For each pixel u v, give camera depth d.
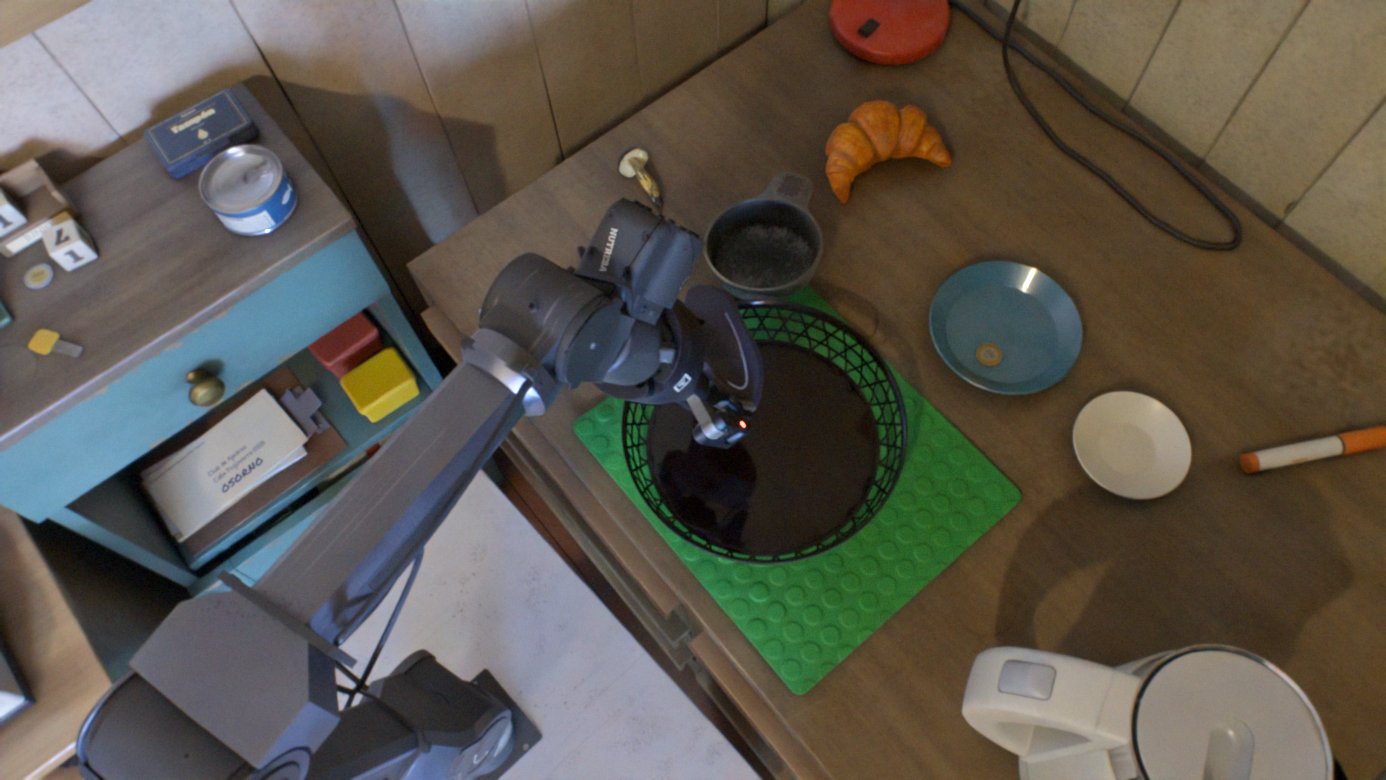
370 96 1.214
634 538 0.897
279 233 0.972
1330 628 0.849
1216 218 1.026
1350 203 0.991
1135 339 0.969
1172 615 0.857
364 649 0.883
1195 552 0.879
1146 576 0.872
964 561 0.881
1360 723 0.816
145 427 1.005
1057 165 1.058
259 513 1.316
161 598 1.306
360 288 1.070
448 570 0.912
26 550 1.031
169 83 1.029
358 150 1.263
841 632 0.853
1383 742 0.810
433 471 0.500
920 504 0.899
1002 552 0.884
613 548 0.925
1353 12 0.874
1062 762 0.714
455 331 1.025
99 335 0.929
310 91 1.151
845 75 1.117
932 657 0.847
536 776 0.836
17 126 0.957
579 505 0.943
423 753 0.648
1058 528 0.892
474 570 0.911
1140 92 1.117
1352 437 0.902
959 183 1.051
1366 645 0.842
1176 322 0.976
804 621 0.858
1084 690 0.631
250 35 1.052
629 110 1.577
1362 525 0.886
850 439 0.925
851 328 0.923
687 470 0.916
